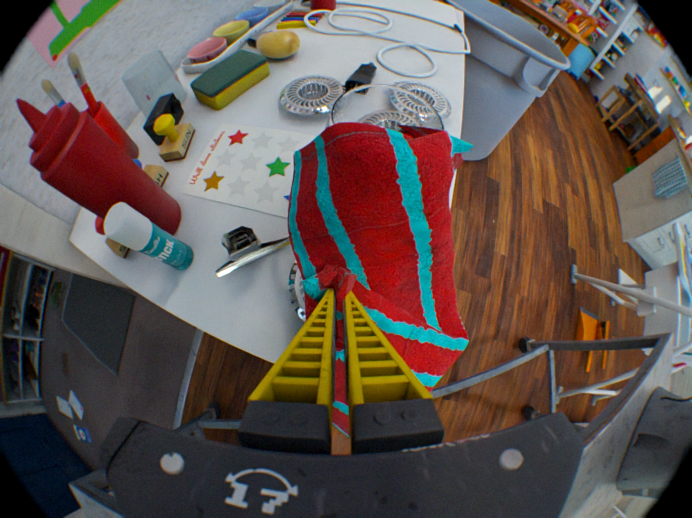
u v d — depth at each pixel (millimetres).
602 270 1012
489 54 525
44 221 161
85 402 720
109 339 821
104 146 104
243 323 204
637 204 919
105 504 112
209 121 256
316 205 144
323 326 115
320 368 78
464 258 985
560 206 1087
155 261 213
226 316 205
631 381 206
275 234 224
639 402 165
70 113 65
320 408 60
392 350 89
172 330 869
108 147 108
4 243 90
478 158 1078
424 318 199
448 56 312
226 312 206
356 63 289
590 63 1321
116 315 852
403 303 186
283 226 226
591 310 950
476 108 770
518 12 1155
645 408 155
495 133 873
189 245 218
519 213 1053
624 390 203
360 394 65
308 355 88
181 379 824
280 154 243
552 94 1407
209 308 206
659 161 614
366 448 51
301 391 71
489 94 680
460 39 338
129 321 856
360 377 74
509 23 591
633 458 112
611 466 138
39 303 738
